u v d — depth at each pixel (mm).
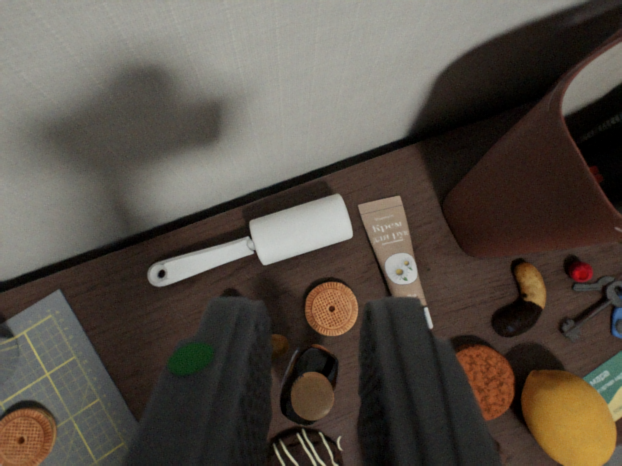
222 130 318
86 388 420
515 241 358
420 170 484
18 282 486
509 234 360
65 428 412
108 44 194
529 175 295
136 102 244
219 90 265
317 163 486
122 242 491
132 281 444
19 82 196
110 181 329
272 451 412
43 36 176
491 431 437
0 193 284
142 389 425
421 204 477
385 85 352
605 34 438
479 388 424
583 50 461
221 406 60
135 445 55
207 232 458
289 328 444
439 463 52
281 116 334
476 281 465
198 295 445
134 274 445
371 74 323
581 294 469
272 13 216
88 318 434
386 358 68
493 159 339
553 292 467
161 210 437
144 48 205
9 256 399
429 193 480
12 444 396
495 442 400
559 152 254
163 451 53
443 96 432
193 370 65
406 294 426
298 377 315
